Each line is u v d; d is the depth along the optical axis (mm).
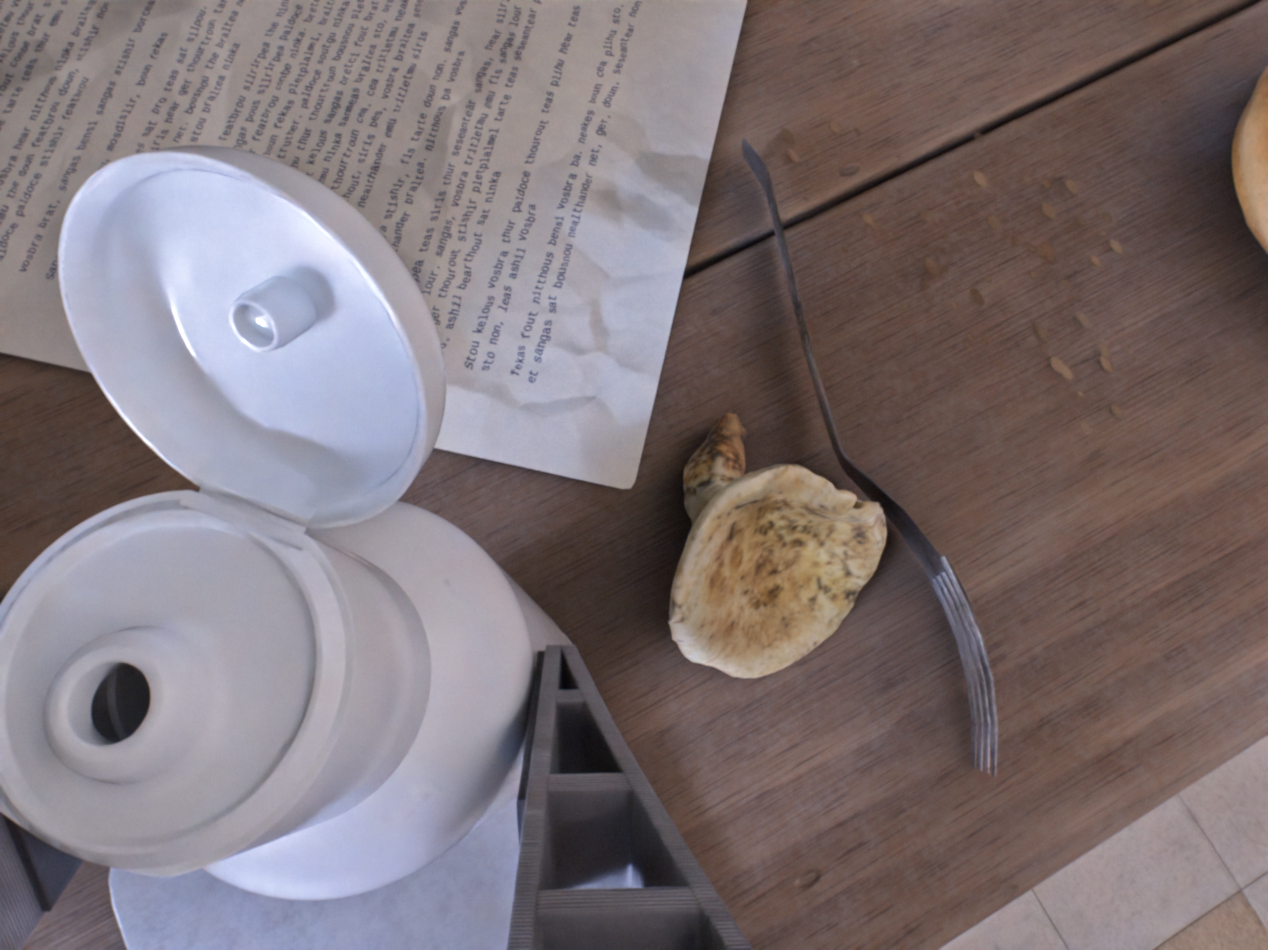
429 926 194
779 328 242
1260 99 238
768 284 246
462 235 246
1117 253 251
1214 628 220
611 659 215
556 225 248
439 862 198
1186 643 219
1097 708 214
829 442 233
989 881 202
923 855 204
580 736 101
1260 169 233
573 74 263
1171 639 219
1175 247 252
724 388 237
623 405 234
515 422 231
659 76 263
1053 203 255
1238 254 252
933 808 207
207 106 257
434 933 194
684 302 244
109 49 262
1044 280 248
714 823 205
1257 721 214
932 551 203
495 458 228
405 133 256
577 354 237
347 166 252
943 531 226
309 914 194
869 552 205
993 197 256
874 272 248
